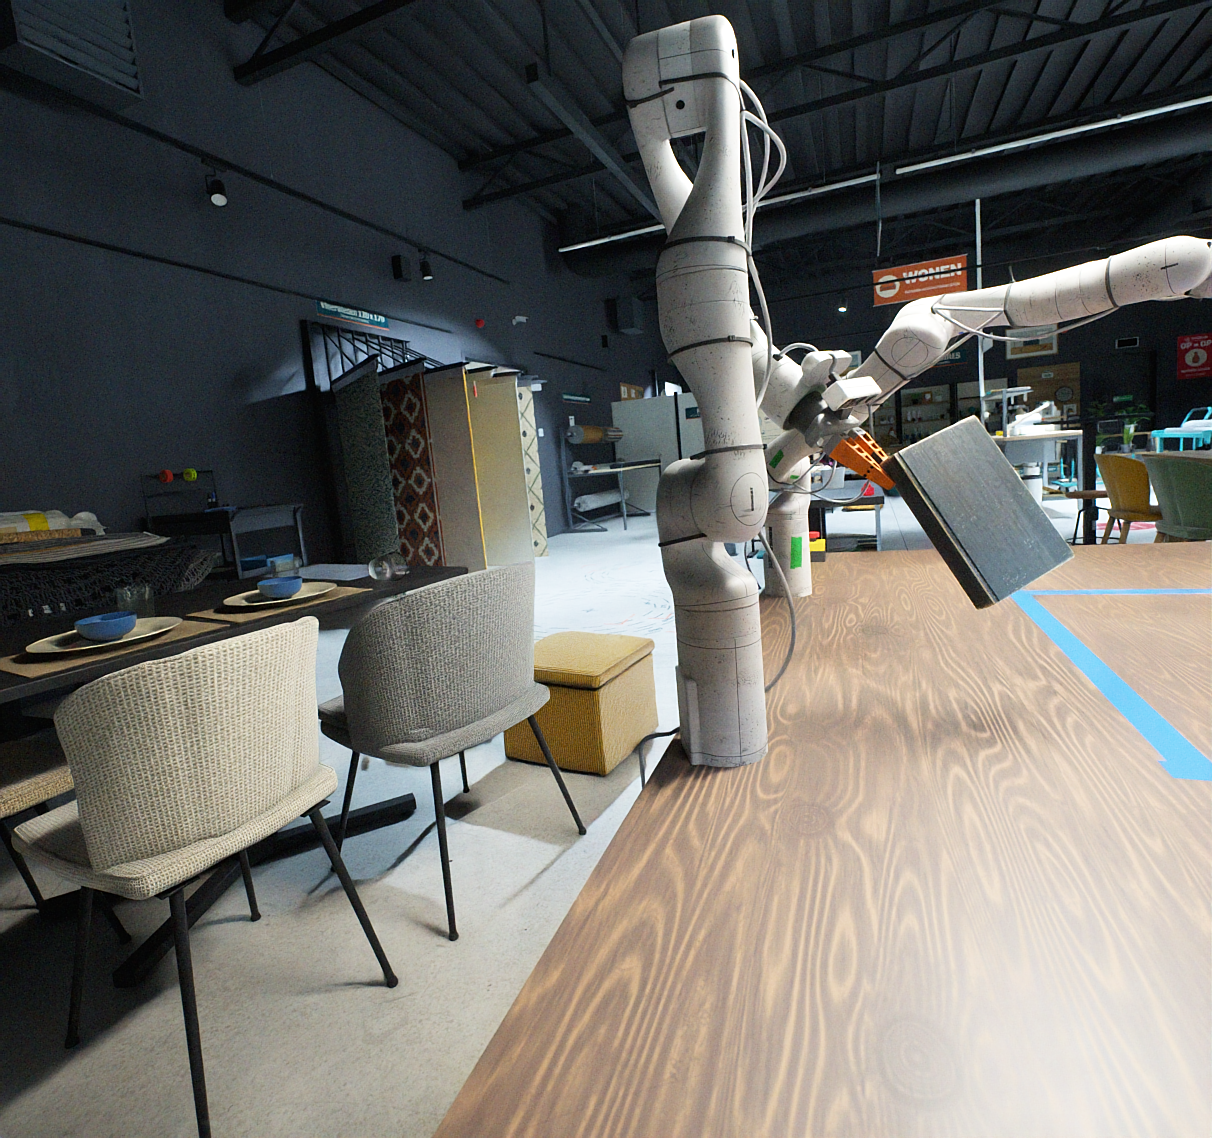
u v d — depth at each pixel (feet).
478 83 19.806
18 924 5.451
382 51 18.266
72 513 12.256
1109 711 2.427
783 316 48.716
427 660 4.847
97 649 4.282
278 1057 3.946
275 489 16.477
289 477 16.891
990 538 2.391
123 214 13.325
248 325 15.941
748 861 1.745
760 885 1.646
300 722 4.075
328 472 17.797
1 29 10.321
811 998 1.299
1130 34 20.388
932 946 1.402
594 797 6.645
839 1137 1.037
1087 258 41.362
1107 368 42.316
